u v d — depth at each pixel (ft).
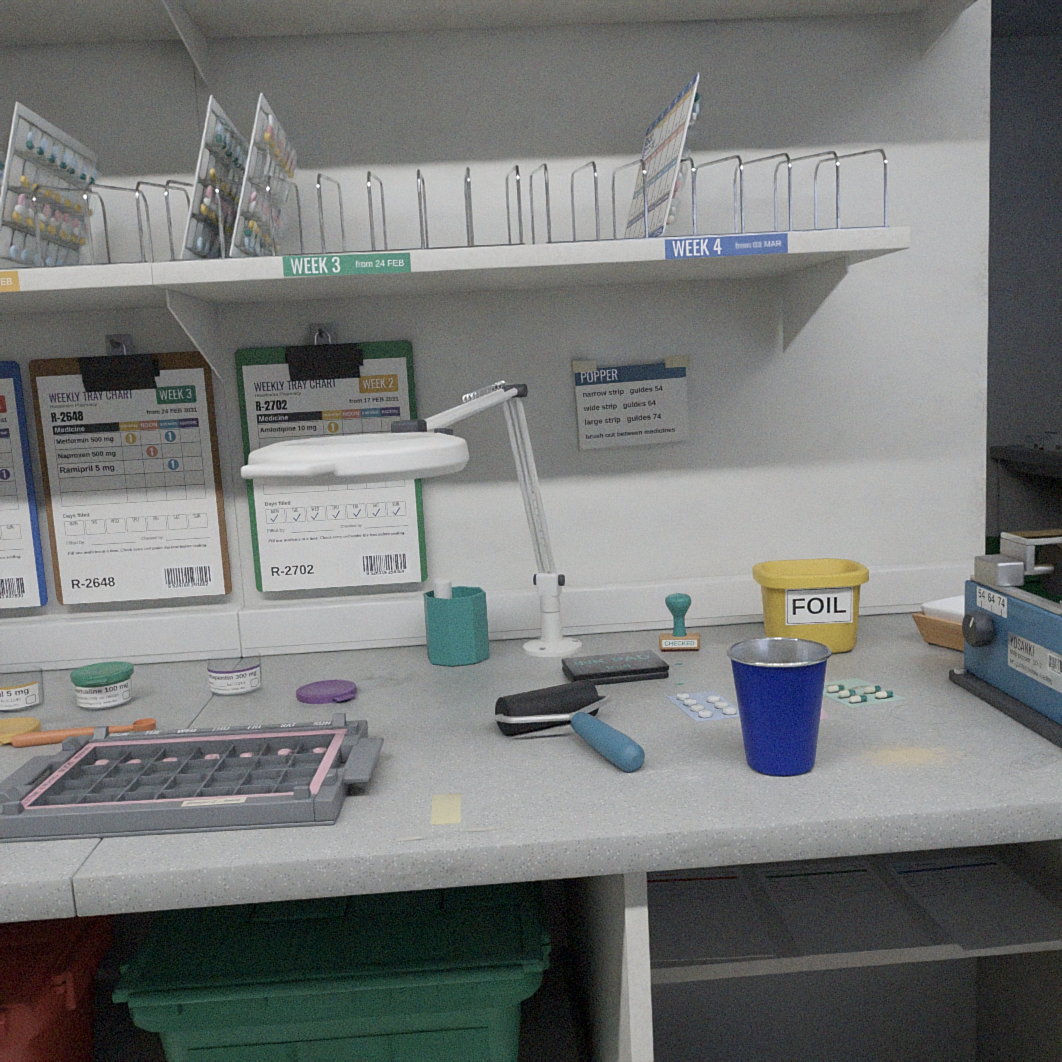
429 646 4.300
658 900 4.284
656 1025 5.014
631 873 2.707
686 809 2.758
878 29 4.494
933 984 5.070
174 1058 3.204
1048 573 3.487
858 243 3.655
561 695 3.437
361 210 4.473
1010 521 12.786
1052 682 3.130
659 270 4.003
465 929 3.323
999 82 12.099
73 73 4.328
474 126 4.452
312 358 4.459
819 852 2.663
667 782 2.944
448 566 4.714
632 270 3.944
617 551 4.751
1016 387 12.621
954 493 4.806
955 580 4.711
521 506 4.695
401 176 4.463
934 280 4.662
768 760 2.934
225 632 4.548
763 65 4.487
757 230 4.585
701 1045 5.043
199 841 2.723
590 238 4.547
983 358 4.725
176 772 3.108
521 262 3.596
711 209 4.560
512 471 4.671
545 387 4.627
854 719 3.374
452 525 4.689
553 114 4.464
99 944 3.551
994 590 3.468
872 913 4.094
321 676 4.211
